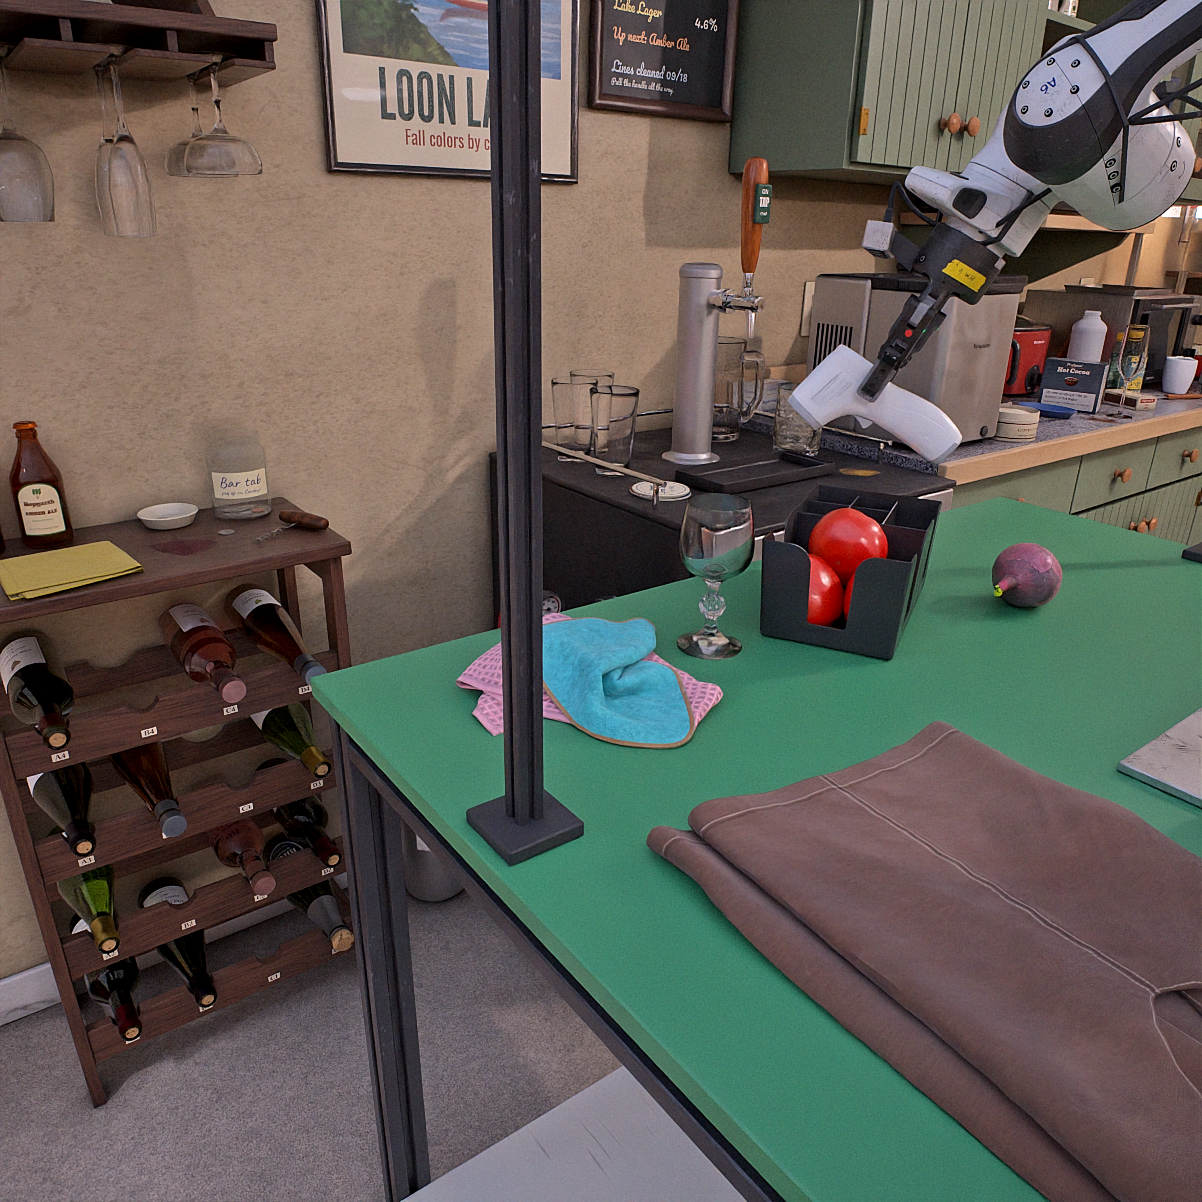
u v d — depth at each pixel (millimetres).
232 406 1486
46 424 1332
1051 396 2264
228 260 1411
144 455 1428
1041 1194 393
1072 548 1232
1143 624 992
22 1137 1371
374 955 921
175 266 1369
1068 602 1048
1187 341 2686
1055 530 1307
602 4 1617
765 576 913
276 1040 1558
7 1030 1556
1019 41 1882
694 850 579
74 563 1239
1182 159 721
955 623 984
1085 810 613
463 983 1689
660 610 1001
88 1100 1436
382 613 1781
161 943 1407
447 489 1781
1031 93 687
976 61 1820
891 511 1025
